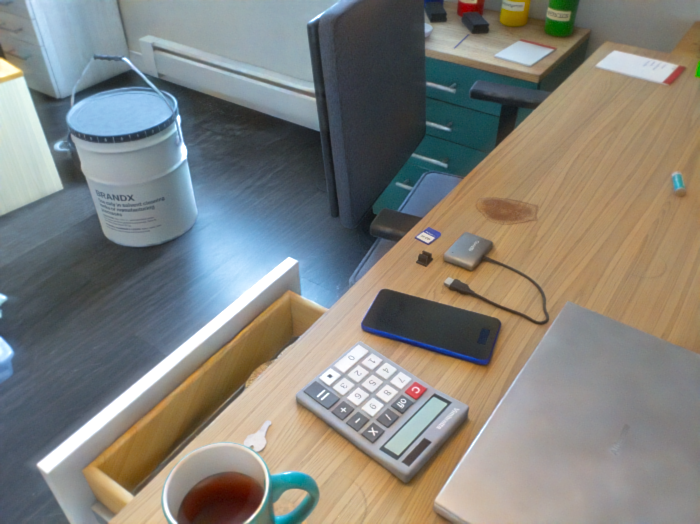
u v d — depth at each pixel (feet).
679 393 2.055
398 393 2.098
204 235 6.879
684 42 4.925
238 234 6.887
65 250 6.702
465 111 5.696
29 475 4.641
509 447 1.905
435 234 2.819
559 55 5.427
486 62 5.328
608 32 5.877
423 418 2.007
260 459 1.575
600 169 3.241
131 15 9.743
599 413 1.997
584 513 1.740
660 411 2.001
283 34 8.176
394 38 3.679
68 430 4.942
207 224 7.036
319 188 7.541
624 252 2.717
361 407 2.056
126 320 5.879
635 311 2.437
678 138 3.483
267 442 1.999
